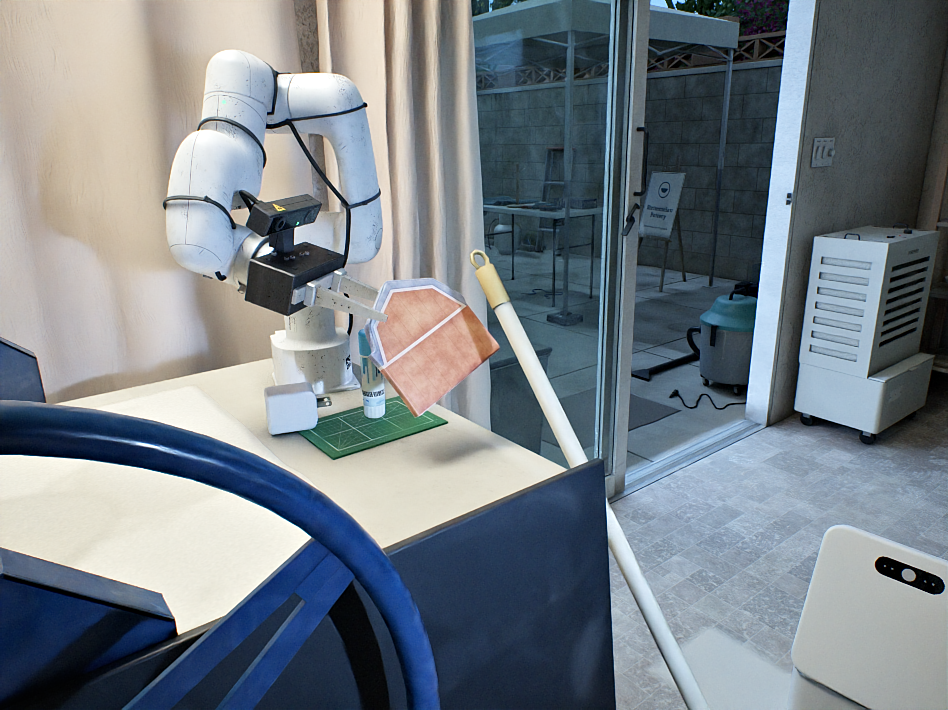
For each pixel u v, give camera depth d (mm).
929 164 3523
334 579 435
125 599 449
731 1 6163
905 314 3078
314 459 864
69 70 1145
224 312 1408
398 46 1408
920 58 3217
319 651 523
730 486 2570
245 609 400
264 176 1334
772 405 3072
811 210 2897
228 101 847
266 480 379
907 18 3047
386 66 1438
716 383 3634
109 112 1143
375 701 561
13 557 417
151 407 1040
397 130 1456
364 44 1404
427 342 843
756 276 5644
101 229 1214
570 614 699
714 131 6064
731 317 3370
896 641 1208
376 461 855
